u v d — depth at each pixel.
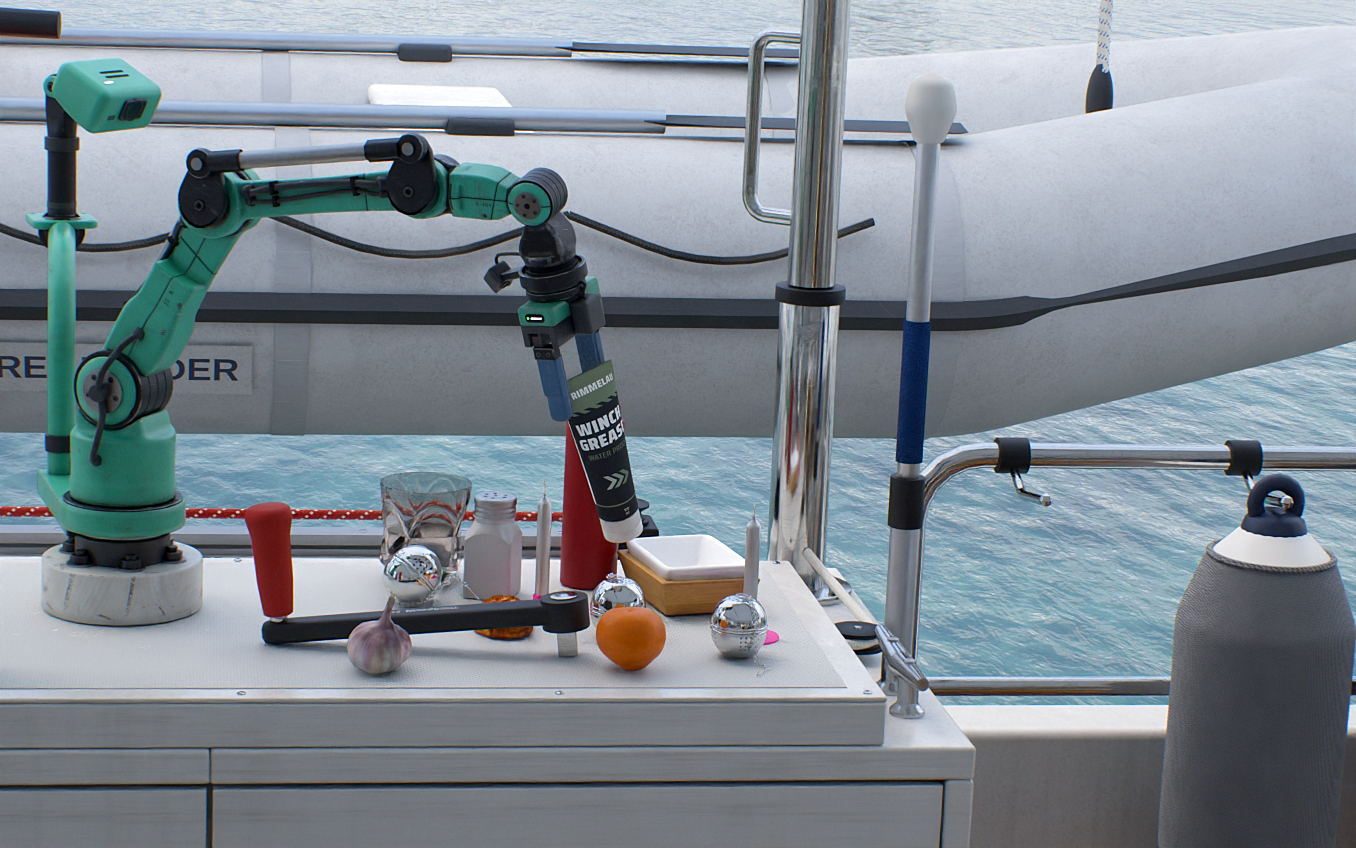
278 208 2.582
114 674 2.526
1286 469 3.163
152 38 5.010
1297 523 3.044
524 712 2.518
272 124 3.983
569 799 2.536
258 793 2.496
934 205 2.878
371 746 2.506
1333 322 4.314
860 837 2.582
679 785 2.553
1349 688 3.061
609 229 3.866
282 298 3.807
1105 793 3.258
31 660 2.554
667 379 3.937
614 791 2.540
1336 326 4.325
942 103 2.843
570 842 2.544
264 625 2.626
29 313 3.763
